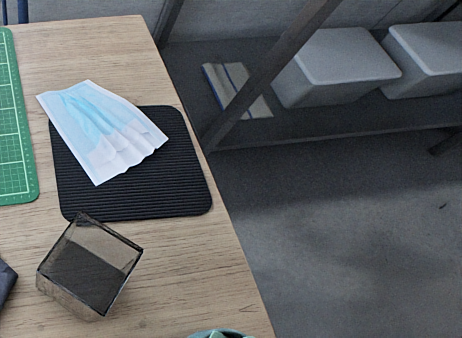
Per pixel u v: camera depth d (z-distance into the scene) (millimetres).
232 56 1215
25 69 476
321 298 1075
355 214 1199
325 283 1096
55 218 381
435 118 1101
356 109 1115
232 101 850
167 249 366
